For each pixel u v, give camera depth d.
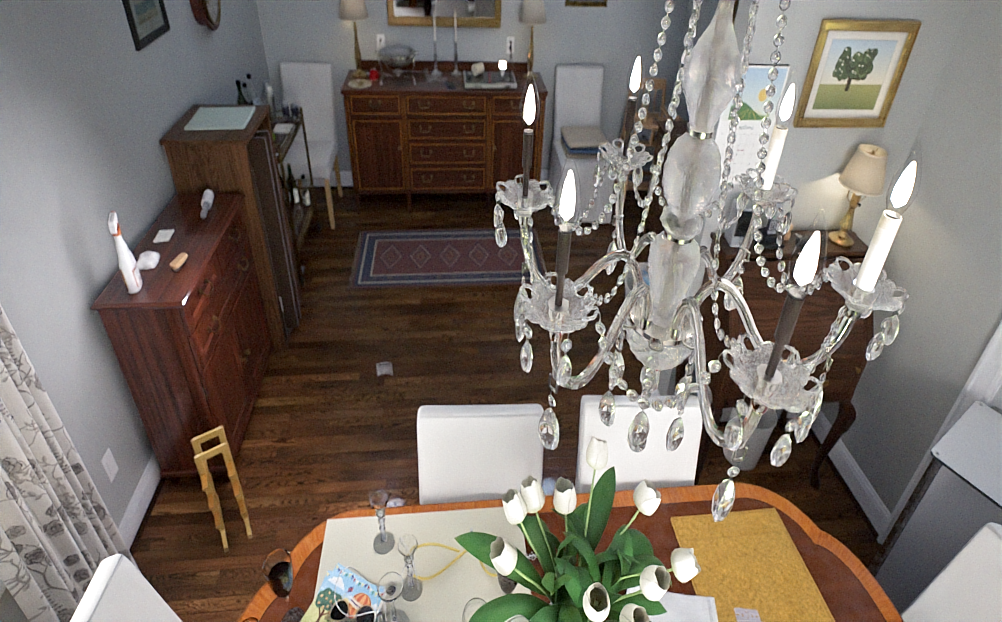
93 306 2.264
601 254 4.616
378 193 4.845
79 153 2.281
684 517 1.857
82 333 2.276
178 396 2.553
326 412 3.225
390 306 3.983
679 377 2.969
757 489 1.957
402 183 4.831
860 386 2.884
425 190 4.883
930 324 2.455
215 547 2.589
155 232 2.686
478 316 3.941
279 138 3.877
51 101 2.126
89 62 2.358
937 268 2.413
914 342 2.542
